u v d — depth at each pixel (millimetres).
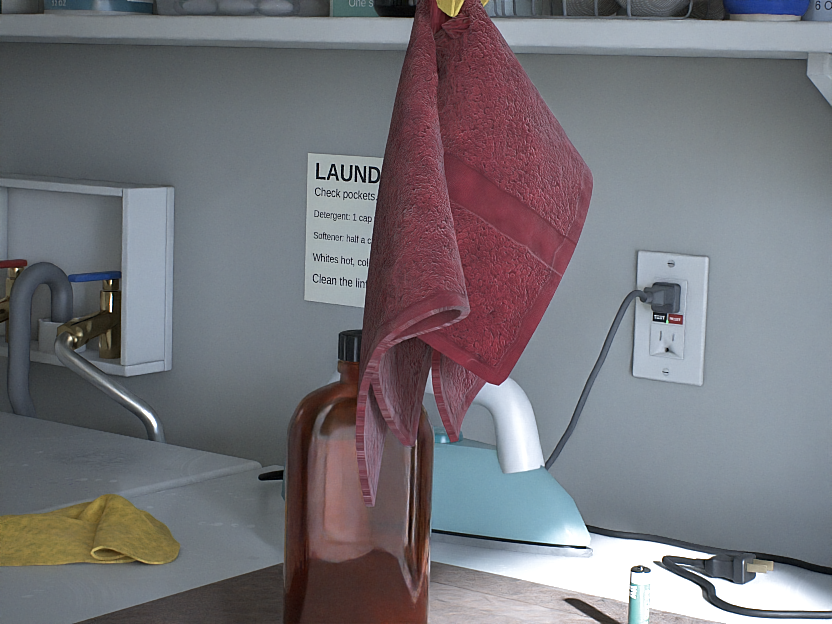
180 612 1288
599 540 1545
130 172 2022
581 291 1695
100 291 1993
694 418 1637
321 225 1867
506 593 1362
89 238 2051
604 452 1694
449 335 849
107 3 1757
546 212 863
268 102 1898
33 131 2108
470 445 1543
